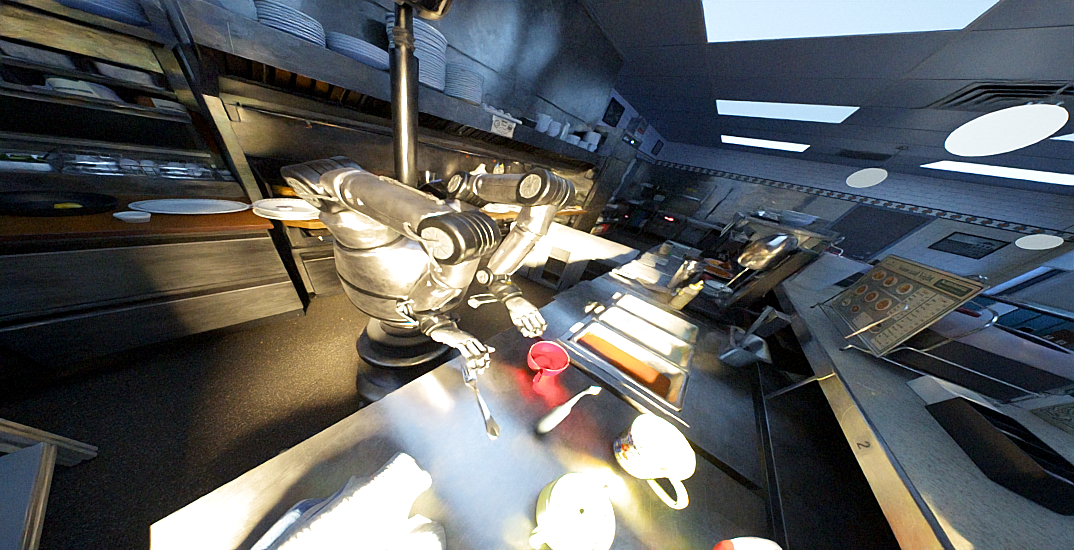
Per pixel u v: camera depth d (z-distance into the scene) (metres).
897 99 1.909
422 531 0.289
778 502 0.424
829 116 2.467
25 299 0.703
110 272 0.777
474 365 0.433
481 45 1.396
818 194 4.442
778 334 1.004
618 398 0.550
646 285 1.199
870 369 0.572
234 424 0.926
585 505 0.305
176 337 1.009
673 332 0.901
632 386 0.586
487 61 1.472
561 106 2.122
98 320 0.828
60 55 0.836
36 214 0.690
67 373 0.943
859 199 4.175
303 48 0.834
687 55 1.973
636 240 5.451
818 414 0.583
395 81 0.450
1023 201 3.323
